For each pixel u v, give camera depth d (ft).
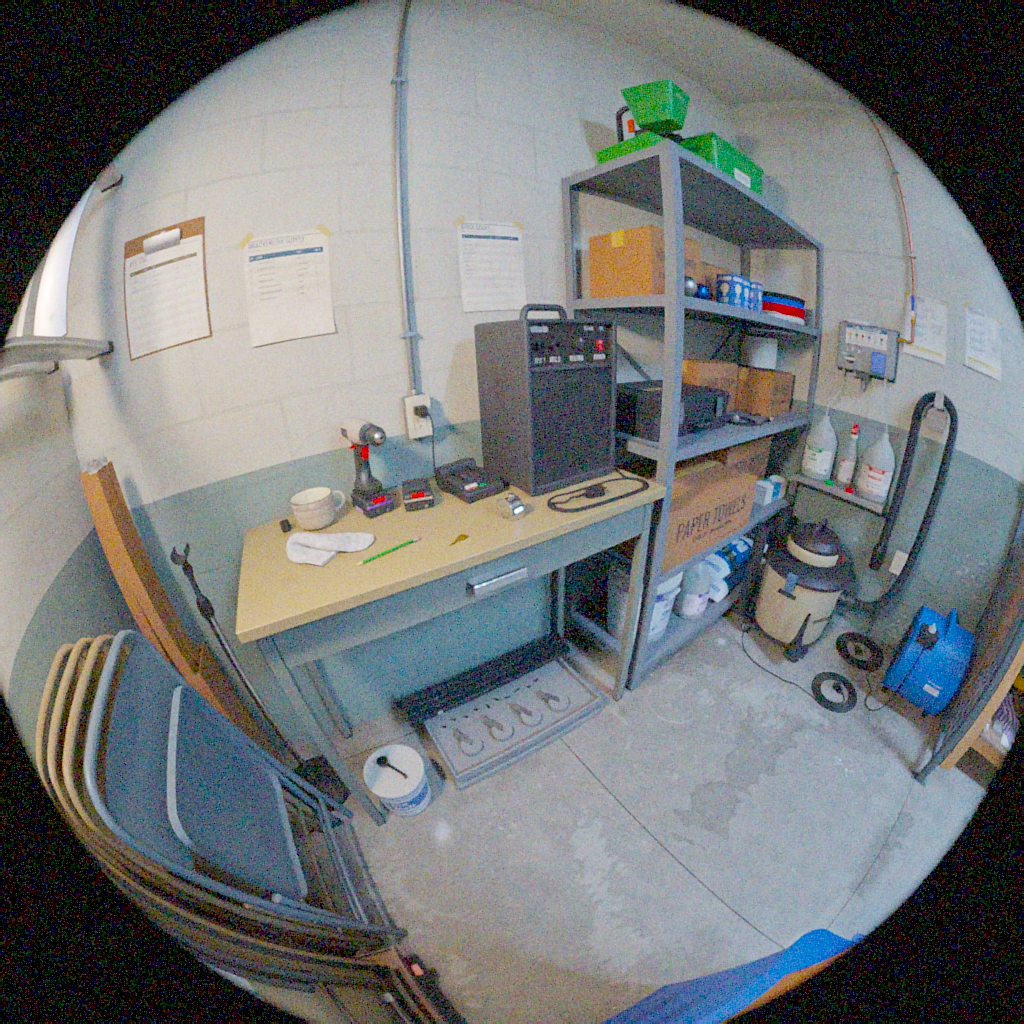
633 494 3.315
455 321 3.446
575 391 3.178
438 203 2.879
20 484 1.103
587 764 3.998
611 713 4.625
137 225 1.567
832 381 4.843
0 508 0.832
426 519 3.077
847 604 4.345
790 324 4.049
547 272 3.712
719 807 3.262
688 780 3.637
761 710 4.304
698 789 3.512
